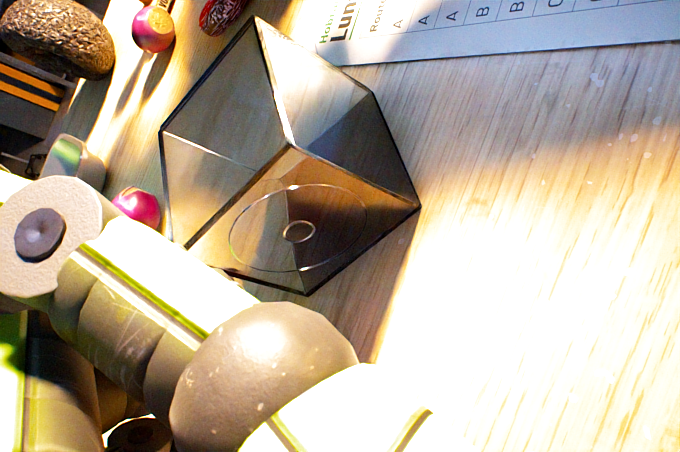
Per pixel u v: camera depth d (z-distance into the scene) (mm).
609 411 181
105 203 78
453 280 235
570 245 205
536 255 213
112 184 514
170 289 69
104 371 71
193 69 463
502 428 204
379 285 262
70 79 3877
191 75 463
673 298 177
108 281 70
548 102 227
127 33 599
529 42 240
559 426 190
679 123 190
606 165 204
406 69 289
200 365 62
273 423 57
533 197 220
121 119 543
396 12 305
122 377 68
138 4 600
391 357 246
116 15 641
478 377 215
